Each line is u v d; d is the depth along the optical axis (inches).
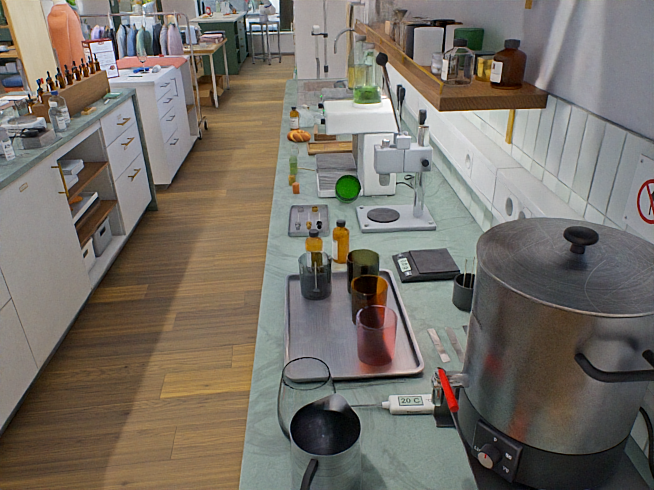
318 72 153.55
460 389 27.51
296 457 26.43
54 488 70.65
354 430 28.34
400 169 56.59
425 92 45.24
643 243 23.56
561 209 37.63
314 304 45.48
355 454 26.39
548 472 23.46
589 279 20.55
